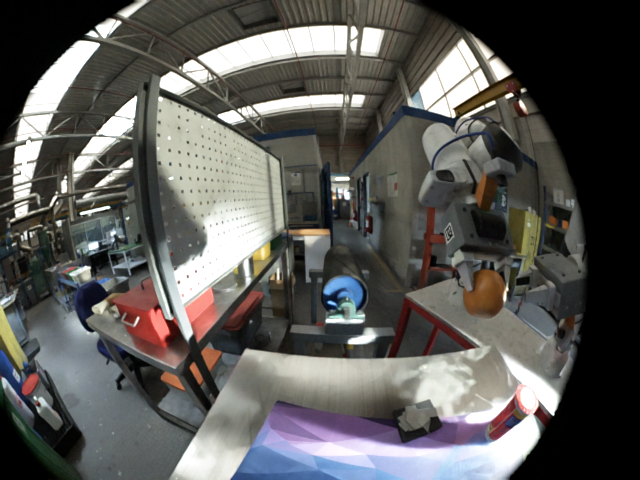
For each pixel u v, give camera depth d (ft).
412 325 5.527
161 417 2.914
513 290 4.484
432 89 10.455
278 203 4.430
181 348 1.532
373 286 8.655
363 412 0.868
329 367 1.269
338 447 0.679
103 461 1.303
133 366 3.911
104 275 14.680
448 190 0.589
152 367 4.581
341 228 25.820
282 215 4.811
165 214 1.271
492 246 0.442
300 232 9.419
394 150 7.486
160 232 1.134
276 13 6.383
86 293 3.293
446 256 6.931
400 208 8.194
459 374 0.855
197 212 1.659
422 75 10.346
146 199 1.067
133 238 16.887
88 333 5.708
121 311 1.543
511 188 4.012
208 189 1.786
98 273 15.825
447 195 0.627
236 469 0.594
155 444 2.323
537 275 0.271
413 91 14.810
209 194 1.814
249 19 7.552
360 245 16.230
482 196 0.438
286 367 1.316
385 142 8.516
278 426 0.853
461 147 0.521
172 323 1.632
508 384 0.495
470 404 0.592
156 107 0.807
